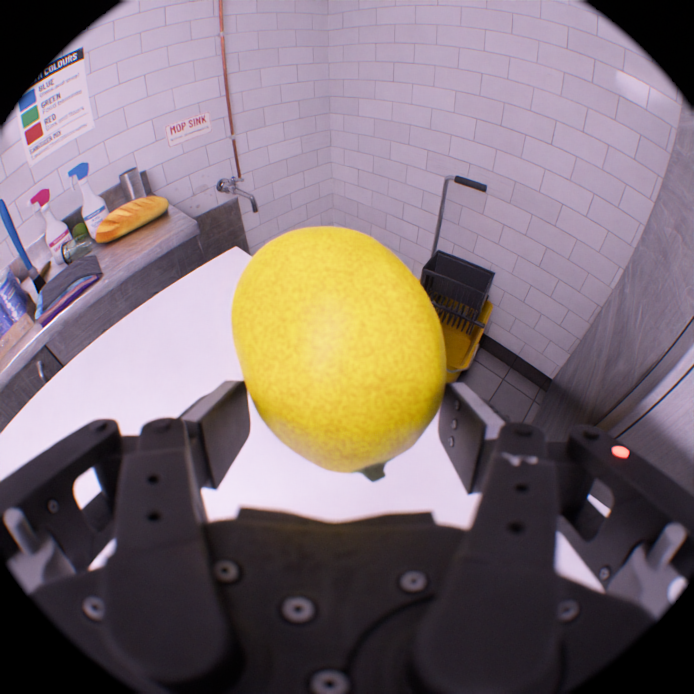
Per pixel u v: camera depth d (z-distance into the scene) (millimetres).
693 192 265
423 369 81
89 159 643
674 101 277
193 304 583
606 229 781
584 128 621
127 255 618
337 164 1527
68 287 503
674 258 348
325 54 1033
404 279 88
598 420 467
